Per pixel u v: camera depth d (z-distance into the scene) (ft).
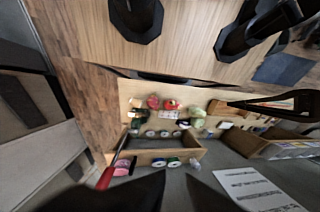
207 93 1.329
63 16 2.203
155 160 1.005
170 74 1.131
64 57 2.649
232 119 1.751
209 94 1.344
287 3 0.573
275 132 1.979
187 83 3.175
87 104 3.570
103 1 0.728
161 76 2.622
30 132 2.440
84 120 3.972
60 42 2.456
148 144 1.578
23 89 2.179
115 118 4.139
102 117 4.012
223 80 1.281
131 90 1.146
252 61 1.181
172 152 1.018
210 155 1.457
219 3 0.827
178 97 1.300
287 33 2.335
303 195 0.967
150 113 1.395
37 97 2.499
